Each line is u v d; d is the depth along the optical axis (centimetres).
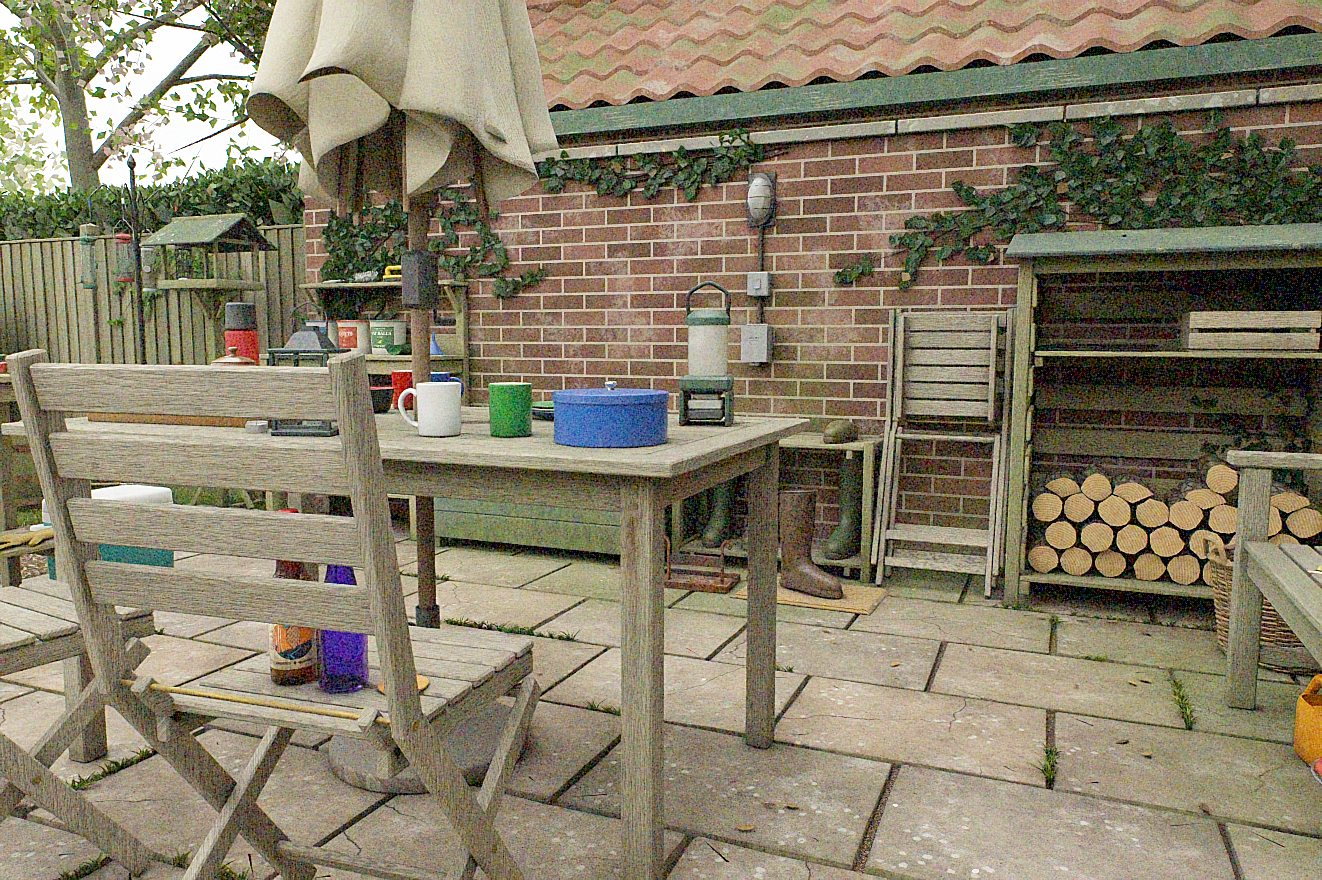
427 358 199.1
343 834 173.3
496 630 297.0
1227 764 203.7
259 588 105.2
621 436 152.3
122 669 119.1
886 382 379.2
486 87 182.6
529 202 434.5
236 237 478.7
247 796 137.9
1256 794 190.1
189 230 461.1
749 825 175.7
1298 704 207.0
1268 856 167.4
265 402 96.8
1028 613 315.5
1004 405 347.2
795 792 190.1
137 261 487.4
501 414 167.2
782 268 391.2
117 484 544.8
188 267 502.8
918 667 263.4
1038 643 284.6
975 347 346.3
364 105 179.3
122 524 108.6
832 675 257.2
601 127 444.8
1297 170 318.5
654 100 443.7
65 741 150.2
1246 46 342.3
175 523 106.0
